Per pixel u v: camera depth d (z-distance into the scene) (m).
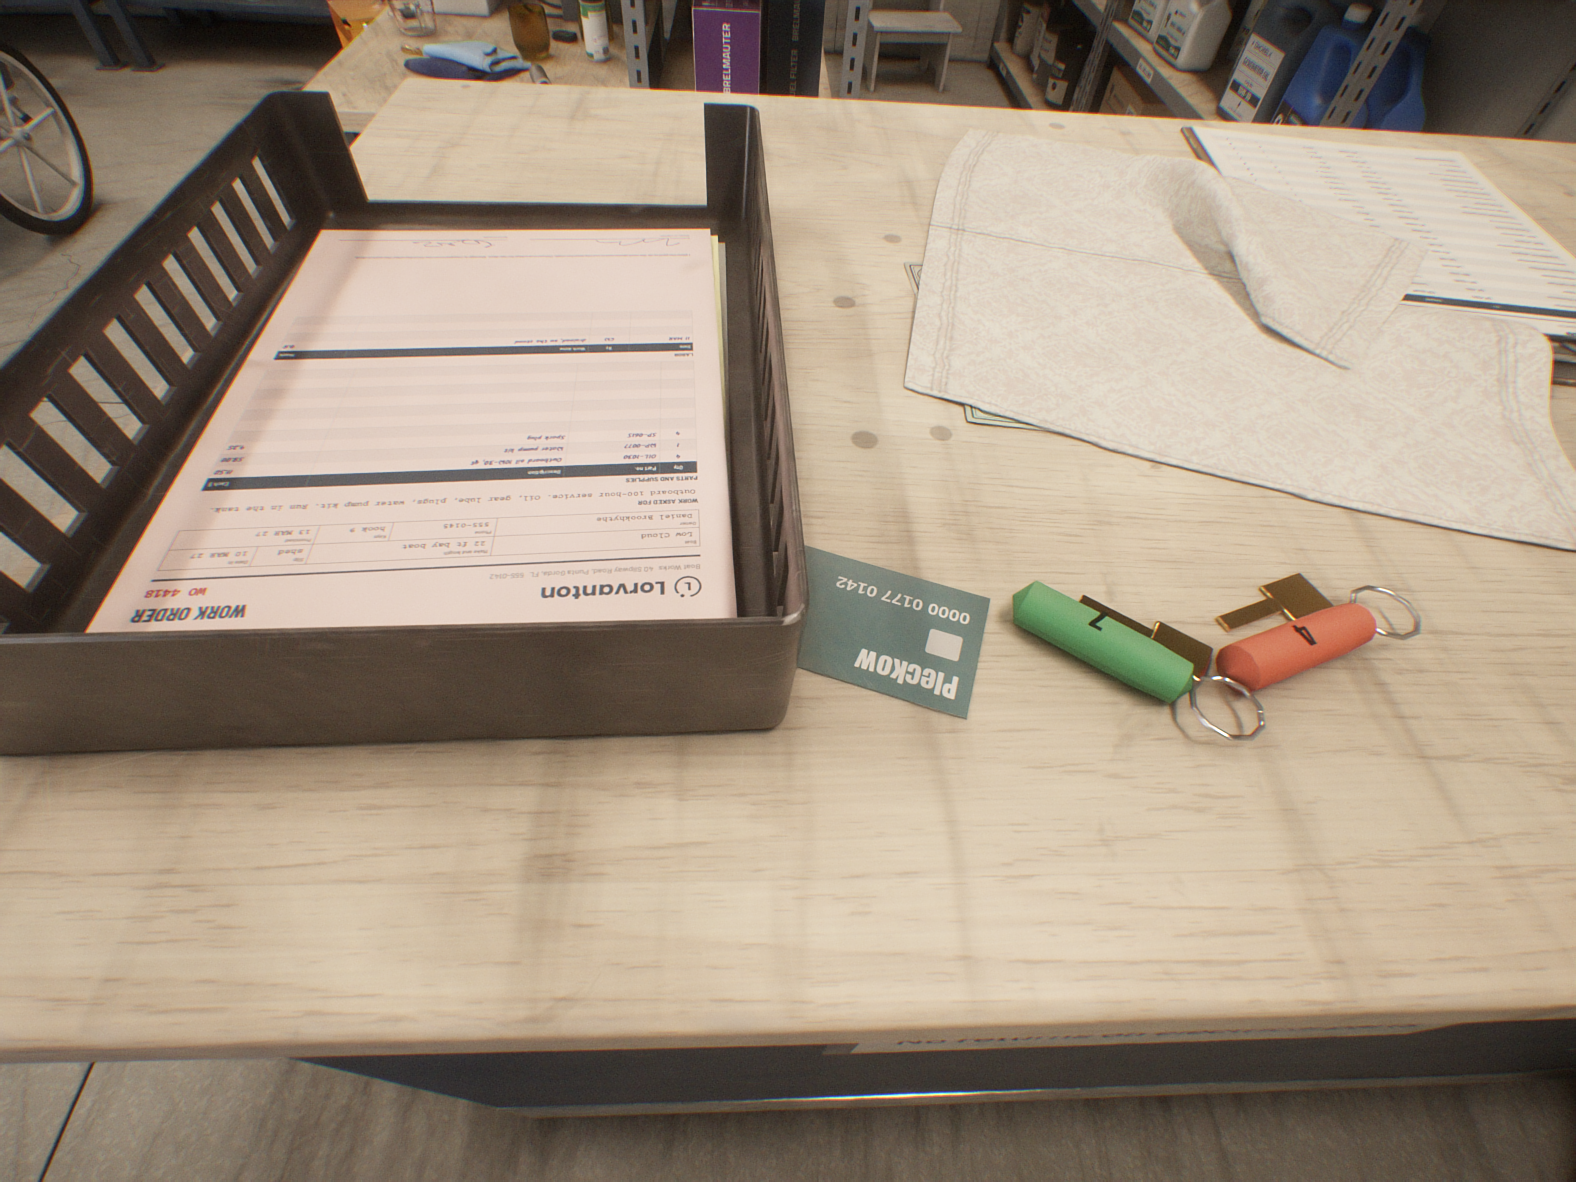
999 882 0.216
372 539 0.269
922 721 0.247
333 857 0.209
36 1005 0.183
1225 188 0.439
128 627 0.241
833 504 0.306
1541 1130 1.021
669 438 0.311
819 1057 0.507
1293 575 0.294
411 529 0.273
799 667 0.256
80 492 0.255
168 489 0.285
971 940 0.205
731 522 0.289
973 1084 0.754
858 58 1.348
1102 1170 0.967
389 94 1.436
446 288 0.374
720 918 0.205
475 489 0.287
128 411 1.747
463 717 0.217
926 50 3.431
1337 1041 0.544
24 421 0.236
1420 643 0.279
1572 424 0.372
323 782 0.222
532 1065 0.496
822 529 0.297
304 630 0.178
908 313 0.397
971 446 0.333
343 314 0.355
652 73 2.374
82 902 0.198
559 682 0.204
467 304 0.366
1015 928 0.208
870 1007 0.194
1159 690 0.248
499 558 0.267
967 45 3.572
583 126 0.524
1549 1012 0.215
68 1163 0.910
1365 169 0.547
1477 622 0.287
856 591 0.278
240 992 0.187
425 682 0.199
